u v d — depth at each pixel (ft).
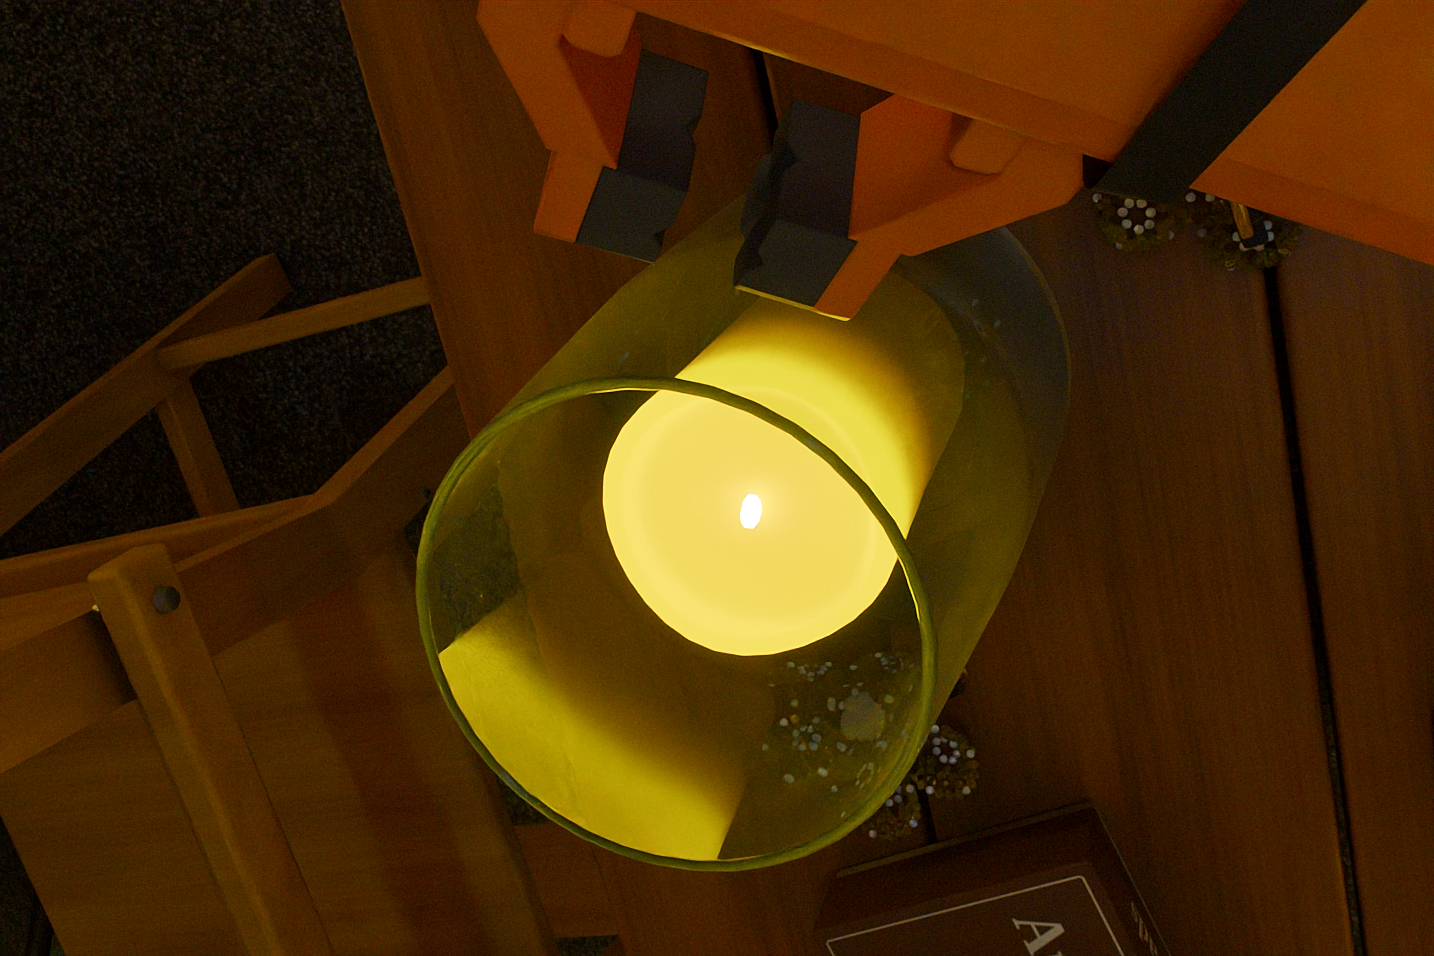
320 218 4.441
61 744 2.906
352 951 2.853
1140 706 1.553
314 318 3.660
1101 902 1.499
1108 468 1.476
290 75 4.308
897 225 0.487
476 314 1.640
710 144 1.490
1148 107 0.383
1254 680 1.505
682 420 1.132
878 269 0.512
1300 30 0.332
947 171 0.476
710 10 0.375
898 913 1.580
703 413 1.127
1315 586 1.487
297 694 2.670
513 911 2.689
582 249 1.573
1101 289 1.418
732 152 1.485
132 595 1.715
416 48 1.553
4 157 4.724
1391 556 1.422
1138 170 0.403
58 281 4.827
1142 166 0.401
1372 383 1.373
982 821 1.660
